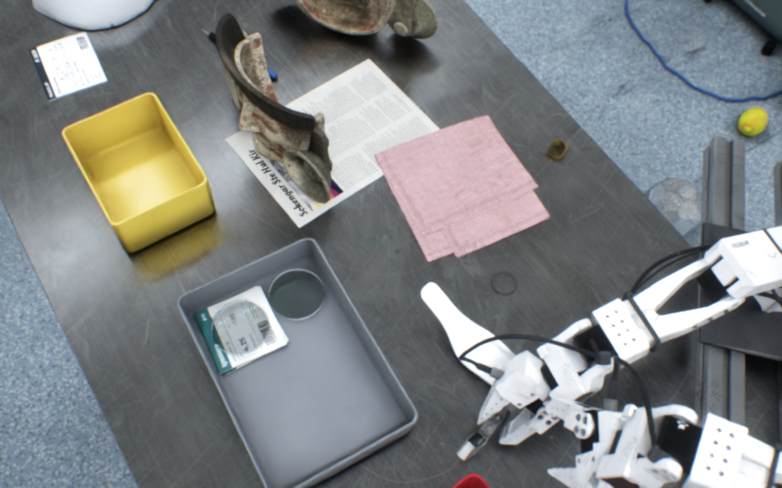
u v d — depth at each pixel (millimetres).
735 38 2420
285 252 902
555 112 1075
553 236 977
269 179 994
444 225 970
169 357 872
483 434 806
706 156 1034
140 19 1118
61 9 1084
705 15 2462
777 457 555
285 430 835
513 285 940
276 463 817
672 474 555
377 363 863
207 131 1027
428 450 837
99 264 923
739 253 714
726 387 855
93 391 848
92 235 942
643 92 2290
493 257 958
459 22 1149
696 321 722
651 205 1008
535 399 768
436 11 1158
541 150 1042
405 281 935
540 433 789
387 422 845
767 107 2288
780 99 2307
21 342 1809
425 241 961
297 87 1072
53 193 968
